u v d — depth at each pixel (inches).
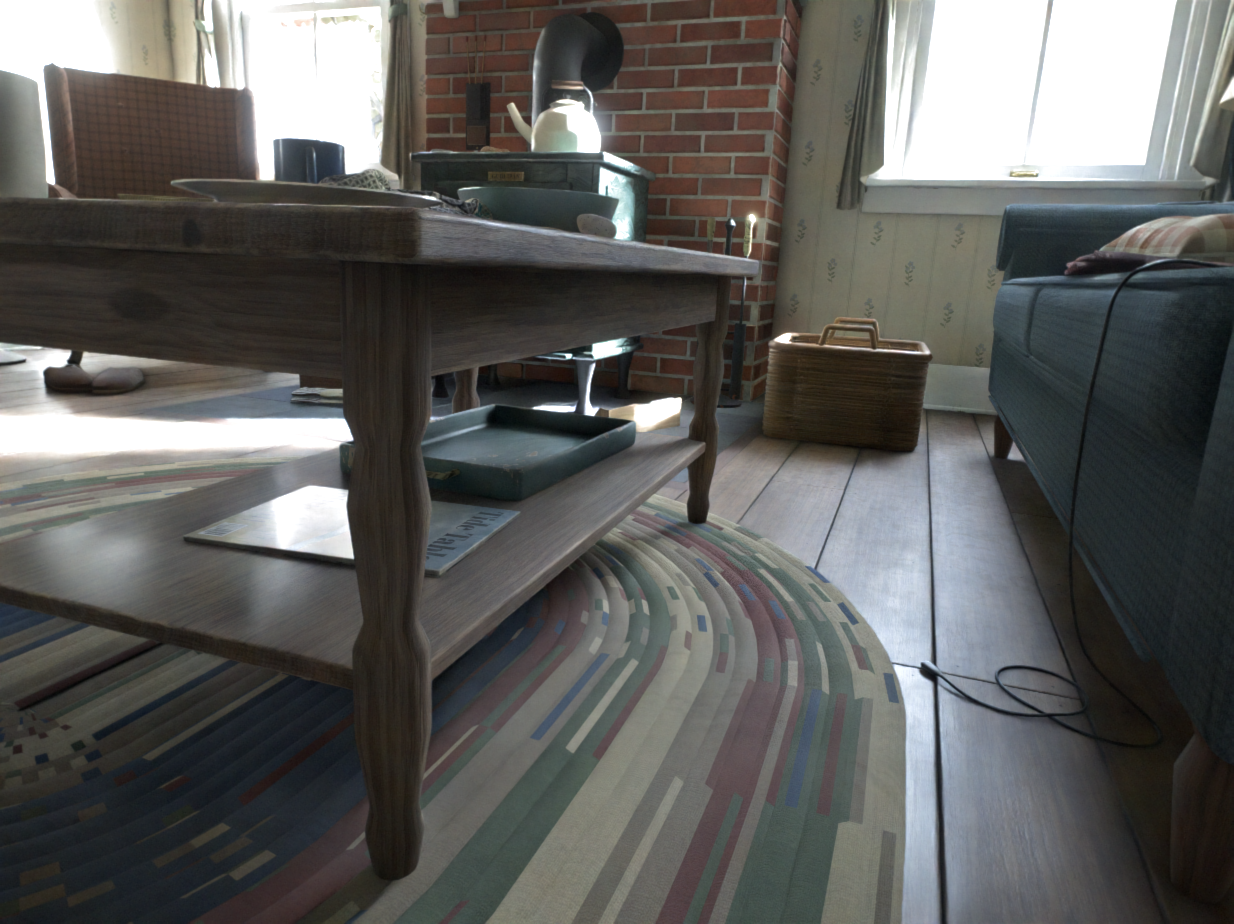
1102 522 32.17
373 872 22.73
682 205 109.16
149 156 125.56
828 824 25.68
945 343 112.35
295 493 37.28
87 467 63.67
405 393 19.08
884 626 41.39
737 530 55.14
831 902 22.53
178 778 26.39
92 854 23.02
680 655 36.47
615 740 29.87
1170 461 25.92
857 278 114.61
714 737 30.17
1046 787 28.69
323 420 84.88
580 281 29.78
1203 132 93.96
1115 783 29.19
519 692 32.65
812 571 47.71
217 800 25.39
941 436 93.86
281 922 20.99
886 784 27.84
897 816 26.23
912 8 105.53
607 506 38.31
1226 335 22.57
